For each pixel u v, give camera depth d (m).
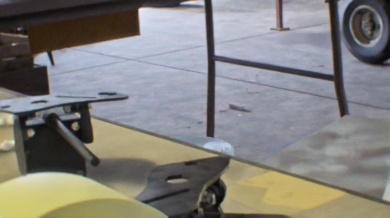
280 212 0.355
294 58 4.577
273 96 3.724
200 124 3.320
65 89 4.087
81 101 0.380
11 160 0.449
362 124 0.705
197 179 0.264
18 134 0.392
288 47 4.922
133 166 0.428
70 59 4.892
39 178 0.152
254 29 5.660
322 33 5.376
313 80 4.008
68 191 0.145
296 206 0.361
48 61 4.869
